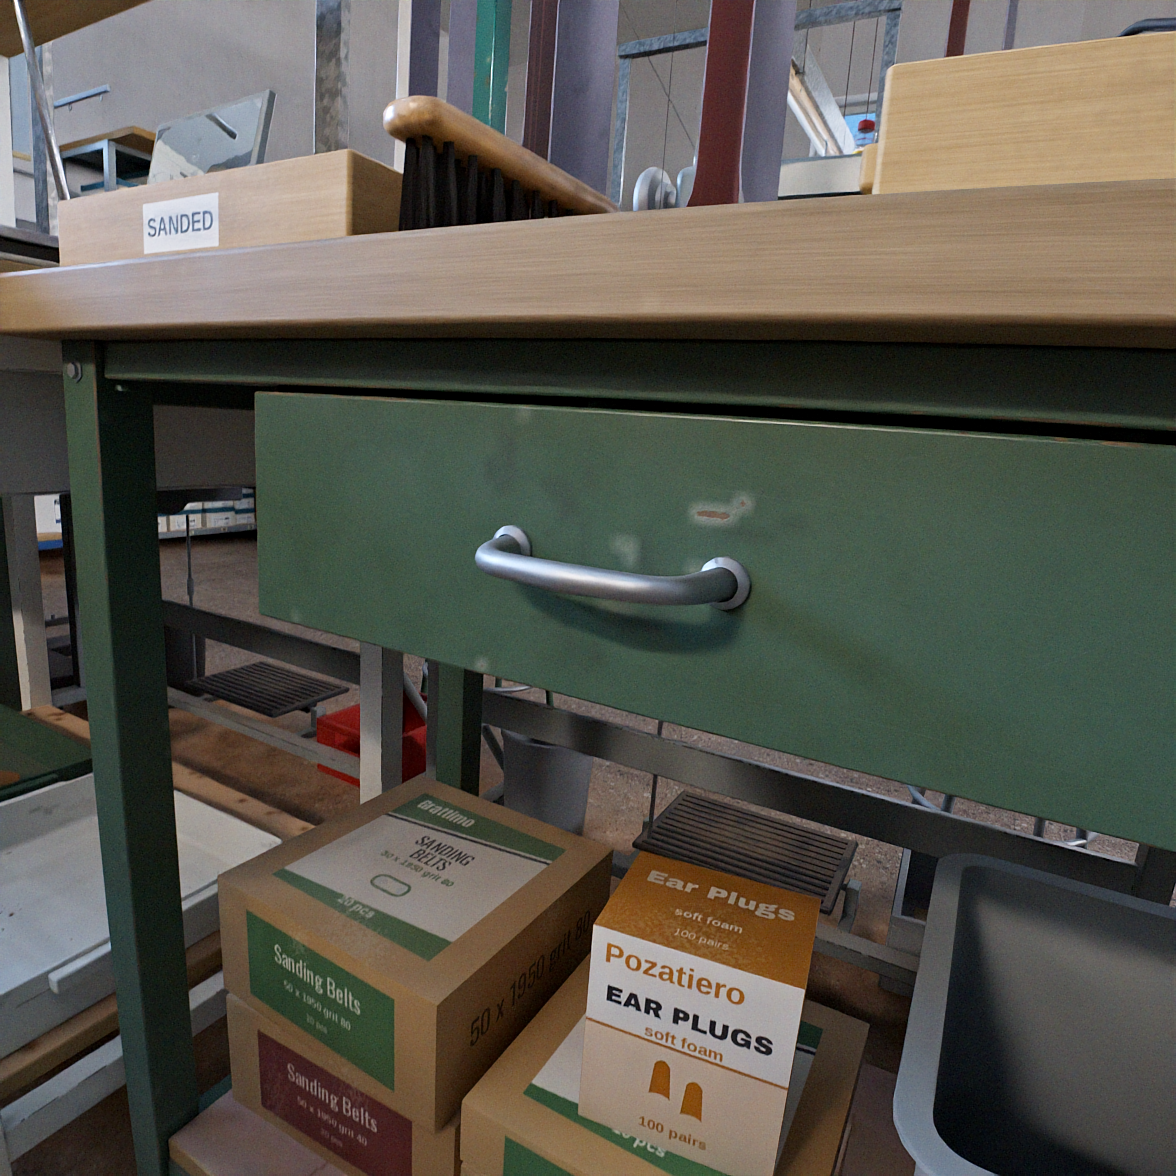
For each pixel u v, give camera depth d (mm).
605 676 324
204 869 975
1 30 1142
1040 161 222
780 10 565
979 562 247
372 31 5125
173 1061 605
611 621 318
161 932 579
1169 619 223
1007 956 565
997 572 244
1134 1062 529
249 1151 605
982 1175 316
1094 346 224
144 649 532
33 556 1401
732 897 498
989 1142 582
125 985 581
